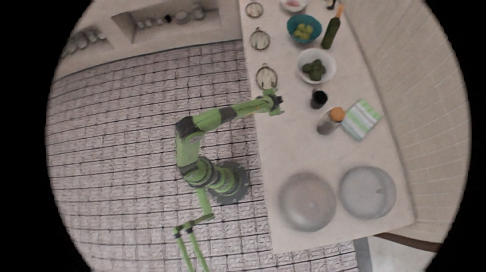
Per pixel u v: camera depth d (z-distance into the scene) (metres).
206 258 1.639
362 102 1.078
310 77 1.097
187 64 2.282
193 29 2.151
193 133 0.511
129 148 1.967
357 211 0.914
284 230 0.896
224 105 2.102
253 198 1.798
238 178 1.748
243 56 2.301
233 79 2.202
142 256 1.637
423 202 0.835
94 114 2.105
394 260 1.583
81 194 1.813
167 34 2.141
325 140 1.030
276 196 0.946
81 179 1.864
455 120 0.624
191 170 0.772
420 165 0.848
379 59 1.053
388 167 0.977
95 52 2.111
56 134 2.038
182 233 1.707
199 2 2.118
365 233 0.880
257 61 1.195
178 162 0.675
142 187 1.840
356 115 1.055
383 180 0.957
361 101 1.080
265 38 1.244
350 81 1.142
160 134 2.010
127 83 2.224
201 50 2.344
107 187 1.839
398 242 1.023
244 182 1.799
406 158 0.944
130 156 1.940
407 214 0.899
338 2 1.367
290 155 1.008
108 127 2.048
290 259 1.628
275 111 0.763
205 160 0.964
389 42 0.942
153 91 2.176
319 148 1.017
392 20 0.879
